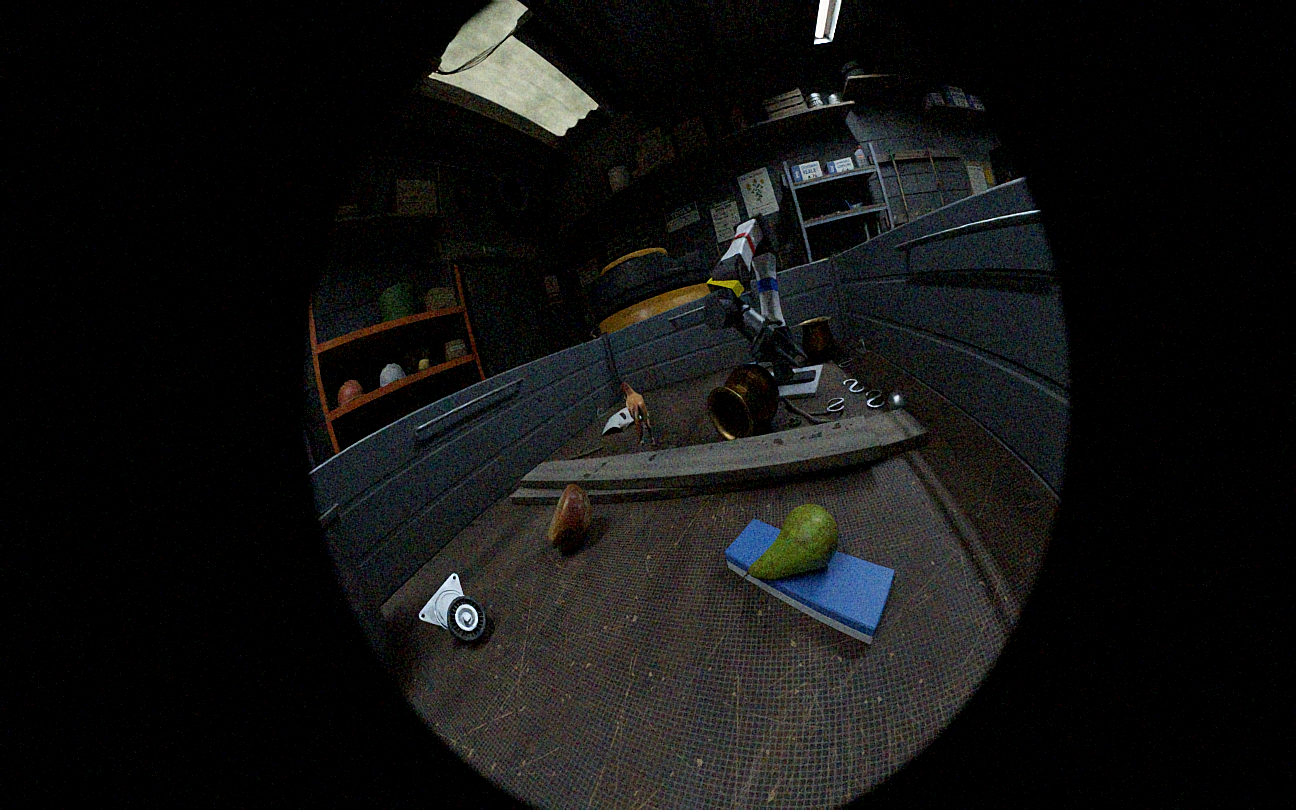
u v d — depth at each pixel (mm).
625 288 1510
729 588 261
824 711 118
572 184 2915
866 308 755
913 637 129
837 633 170
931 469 271
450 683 161
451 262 1704
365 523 290
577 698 171
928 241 300
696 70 2094
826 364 827
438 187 1474
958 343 321
